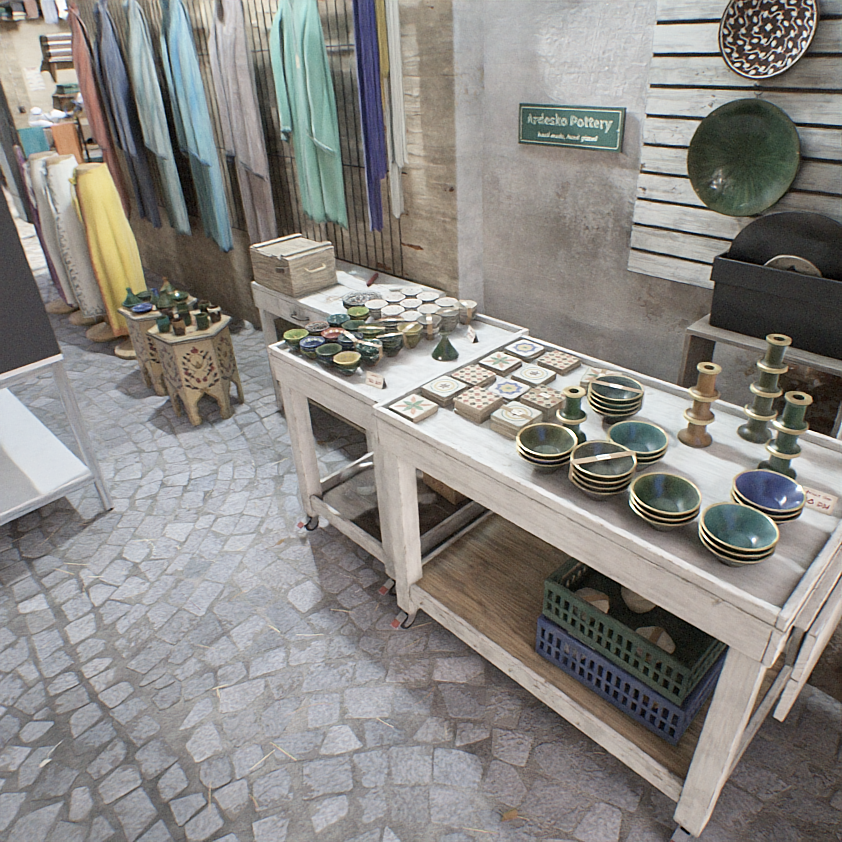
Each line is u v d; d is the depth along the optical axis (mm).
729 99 1875
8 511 2442
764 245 1802
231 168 3948
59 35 7128
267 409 3469
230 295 4651
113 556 2509
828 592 1127
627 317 2482
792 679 1132
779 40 1712
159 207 5168
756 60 1767
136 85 3764
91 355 4223
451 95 2490
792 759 1679
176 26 3280
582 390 1503
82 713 1905
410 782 1687
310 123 2779
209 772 1733
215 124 3836
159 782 1711
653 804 1602
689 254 2155
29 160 4212
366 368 2057
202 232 4575
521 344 2014
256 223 3482
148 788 1704
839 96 1673
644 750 1511
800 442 1514
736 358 2224
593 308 2582
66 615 2252
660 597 1224
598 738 1589
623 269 2414
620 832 1550
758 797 1601
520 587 1987
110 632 2183
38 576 2435
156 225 4547
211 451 3138
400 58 2510
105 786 1706
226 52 3015
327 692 1942
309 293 2932
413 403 1721
